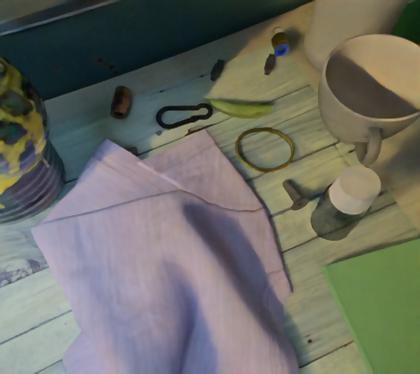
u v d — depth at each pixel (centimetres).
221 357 33.8
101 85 47.8
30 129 30.9
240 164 42.5
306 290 36.9
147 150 43.6
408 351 33.8
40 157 35.1
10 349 35.8
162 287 34.7
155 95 46.6
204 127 44.6
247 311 33.7
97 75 47.4
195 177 41.5
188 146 43.2
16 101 29.3
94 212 39.8
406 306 35.2
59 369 35.0
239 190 40.7
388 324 34.6
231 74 47.6
